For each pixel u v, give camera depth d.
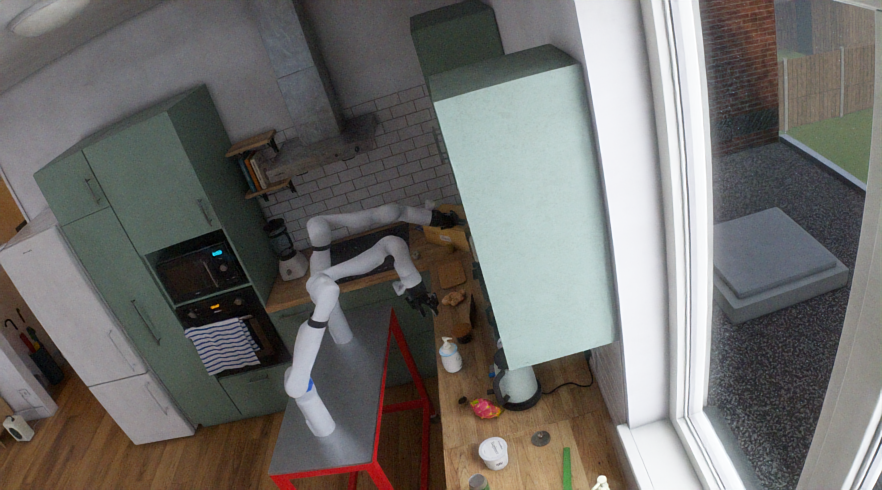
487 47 2.060
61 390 4.727
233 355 3.209
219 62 2.944
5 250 2.753
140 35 2.805
